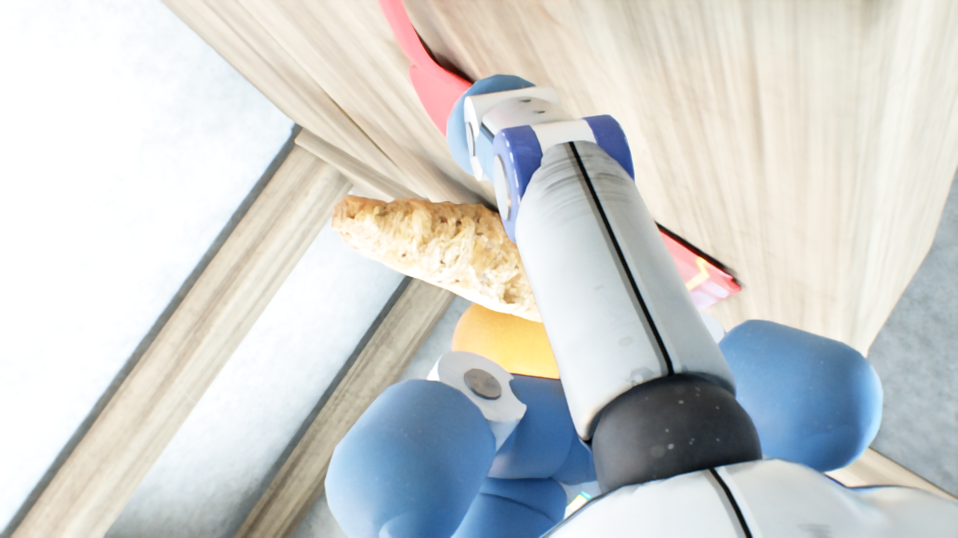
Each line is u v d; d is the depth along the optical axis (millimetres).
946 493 472
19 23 498
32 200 557
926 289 804
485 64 266
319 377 904
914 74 183
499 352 602
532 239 125
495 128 152
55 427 660
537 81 252
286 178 689
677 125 218
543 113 146
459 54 273
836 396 128
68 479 659
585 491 161
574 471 152
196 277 700
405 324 912
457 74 294
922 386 778
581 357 109
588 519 96
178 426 685
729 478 93
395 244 432
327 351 893
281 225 675
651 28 180
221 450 833
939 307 795
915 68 181
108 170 590
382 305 932
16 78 512
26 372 615
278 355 832
